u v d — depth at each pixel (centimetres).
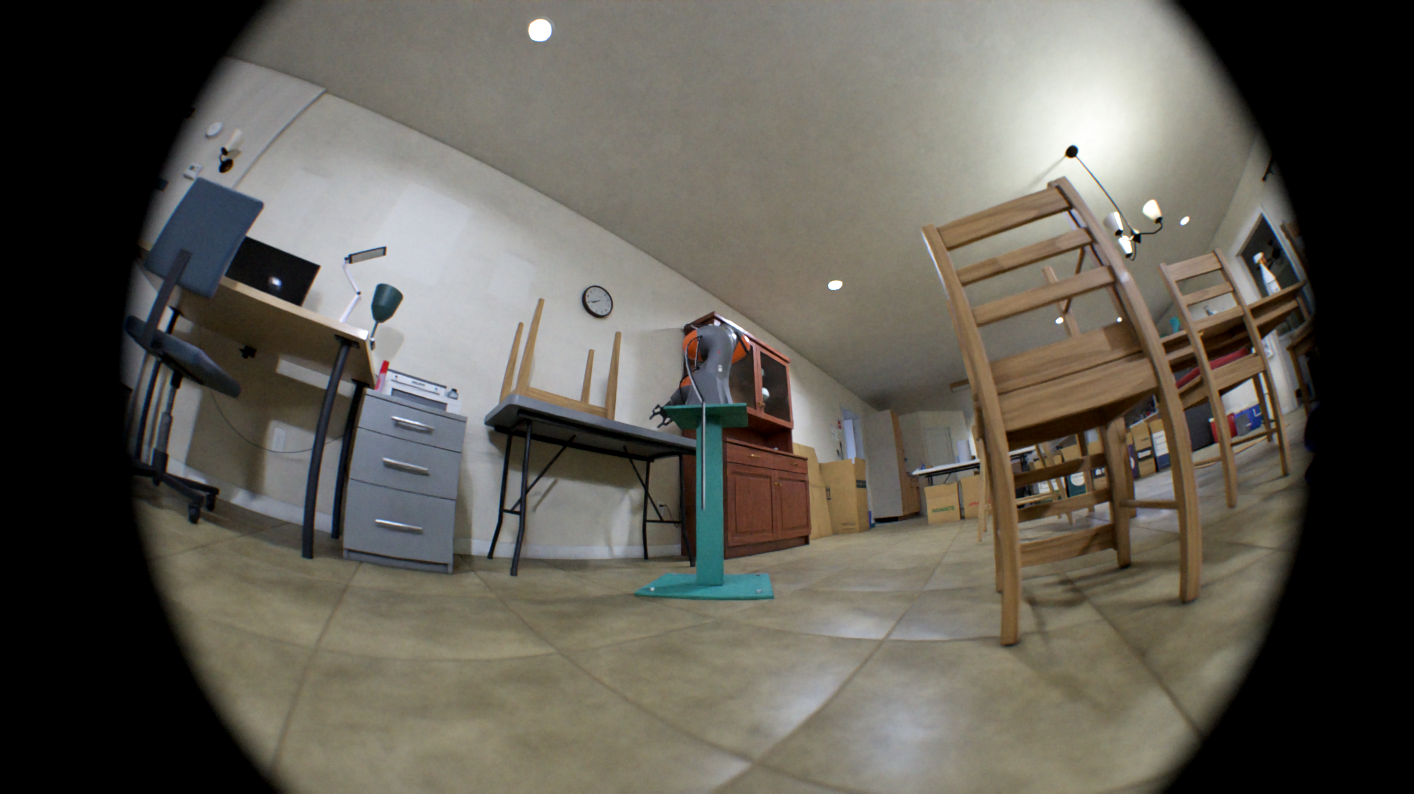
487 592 81.1
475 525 145.1
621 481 224.3
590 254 247.8
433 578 79.4
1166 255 180.8
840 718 30.2
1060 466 65.3
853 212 248.4
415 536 84.7
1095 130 113.1
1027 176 177.5
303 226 85.2
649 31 120.4
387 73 91.8
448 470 101.1
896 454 595.9
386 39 70.9
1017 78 109.8
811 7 105.8
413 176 141.2
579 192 225.8
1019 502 136.4
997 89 123.0
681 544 244.8
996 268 55.0
